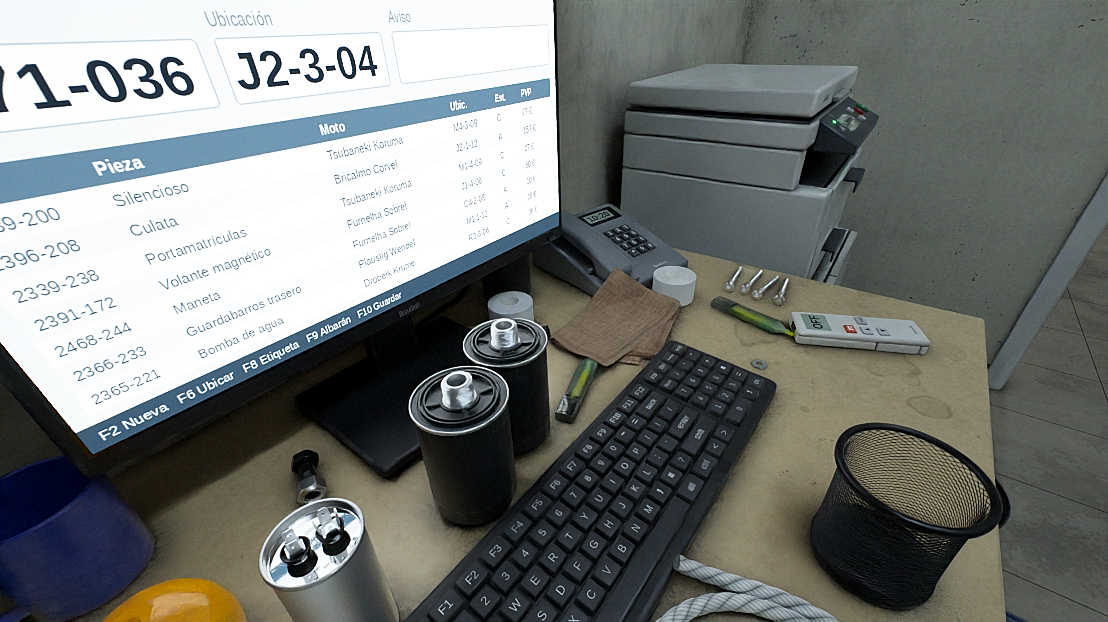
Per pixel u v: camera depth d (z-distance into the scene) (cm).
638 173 101.3
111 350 32.1
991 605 35.1
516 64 51.6
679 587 36.5
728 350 61.8
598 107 98.3
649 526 39.3
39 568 32.9
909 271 161.3
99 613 36.4
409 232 47.5
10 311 28.0
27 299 28.3
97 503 35.1
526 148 56.9
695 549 39.1
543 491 41.5
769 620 34.5
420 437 36.5
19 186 26.7
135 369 33.4
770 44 155.3
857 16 140.2
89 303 30.5
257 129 34.5
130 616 28.3
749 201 90.4
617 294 69.3
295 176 37.5
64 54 26.5
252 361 39.4
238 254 36.1
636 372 58.5
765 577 37.0
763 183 87.5
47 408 30.6
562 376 58.2
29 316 28.6
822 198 83.1
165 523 42.7
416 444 47.6
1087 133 125.1
